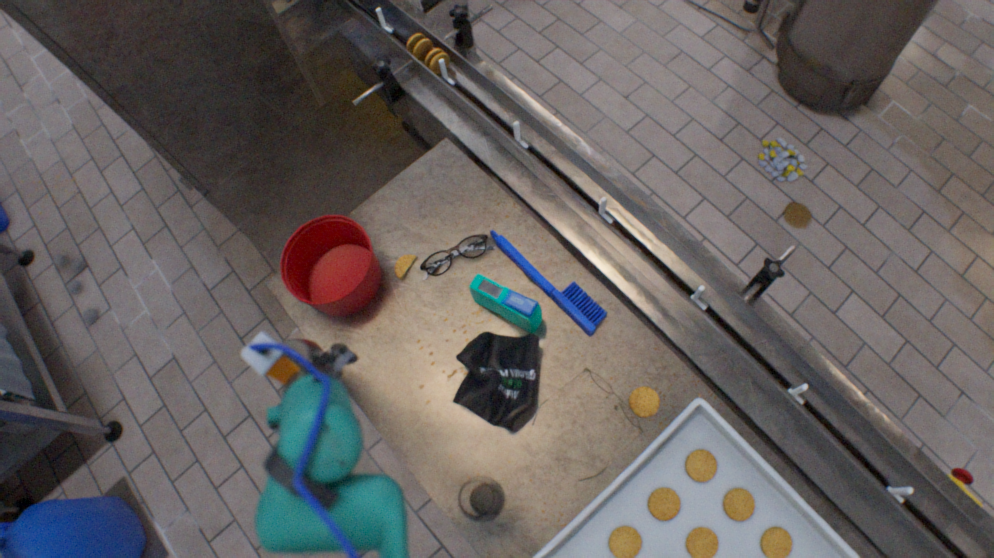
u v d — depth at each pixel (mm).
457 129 1171
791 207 2036
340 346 679
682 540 865
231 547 1761
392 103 1252
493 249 1067
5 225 2272
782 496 872
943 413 1736
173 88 1111
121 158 2365
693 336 984
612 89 2278
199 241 2175
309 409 489
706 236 2023
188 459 1873
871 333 1852
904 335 1839
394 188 1132
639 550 860
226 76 1185
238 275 2107
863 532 850
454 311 1033
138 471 1869
